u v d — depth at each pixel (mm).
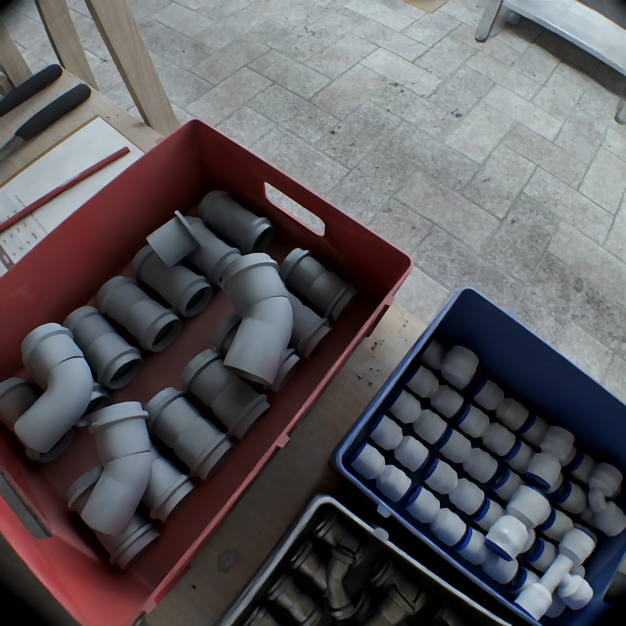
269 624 297
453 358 376
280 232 483
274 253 475
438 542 352
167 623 314
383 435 366
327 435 394
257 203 464
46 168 519
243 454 379
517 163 956
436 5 1258
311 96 1019
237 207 449
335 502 263
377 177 911
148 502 320
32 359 320
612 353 753
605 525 319
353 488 374
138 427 312
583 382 316
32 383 376
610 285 821
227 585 332
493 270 820
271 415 396
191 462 337
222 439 345
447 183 914
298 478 376
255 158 391
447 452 368
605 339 765
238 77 1042
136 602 290
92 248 396
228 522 356
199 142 436
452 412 381
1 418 341
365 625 283
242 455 379
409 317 452
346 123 981
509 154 968
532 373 361
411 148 956
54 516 311
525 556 340
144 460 303
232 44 1108
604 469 340
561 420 381
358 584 335
